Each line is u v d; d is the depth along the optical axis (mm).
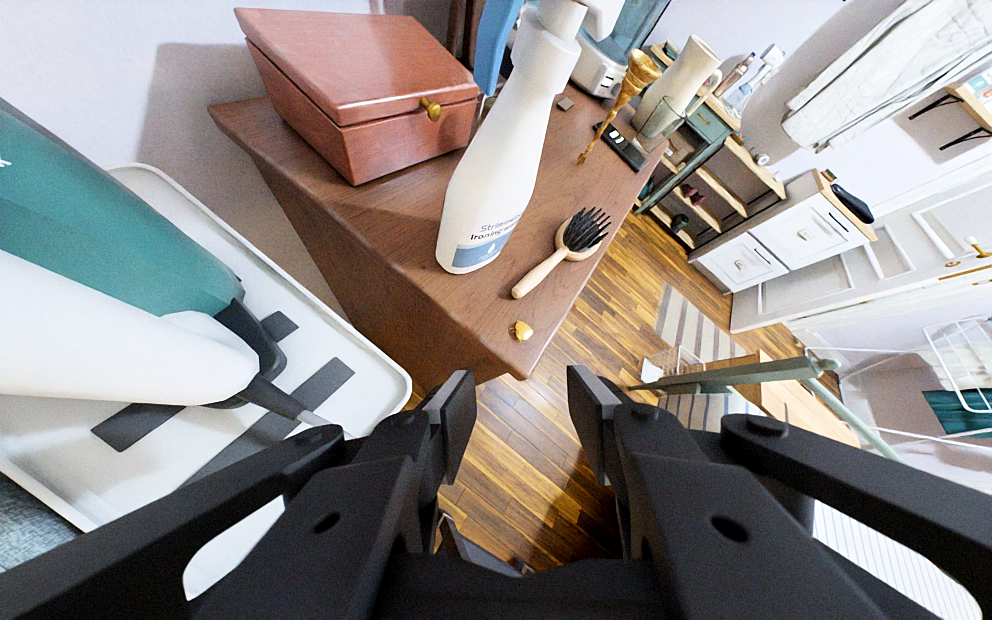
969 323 1833
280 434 164
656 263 2054
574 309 1498
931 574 904
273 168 239
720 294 2268
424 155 297
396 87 223
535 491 1018
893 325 2074
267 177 304
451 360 414
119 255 107
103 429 138
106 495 131
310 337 193
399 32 258
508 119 142
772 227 1771
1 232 80
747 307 2097
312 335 194
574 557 979
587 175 451
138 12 191
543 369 1255
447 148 320
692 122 1646
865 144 1564
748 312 2050
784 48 1494
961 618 871
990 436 1550
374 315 513
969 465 1689
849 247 1624
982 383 1622
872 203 1705
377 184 270
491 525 916
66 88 188
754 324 1921
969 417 1651
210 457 150
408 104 232
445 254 235
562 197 394
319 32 212
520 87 131
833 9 1338
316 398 179
